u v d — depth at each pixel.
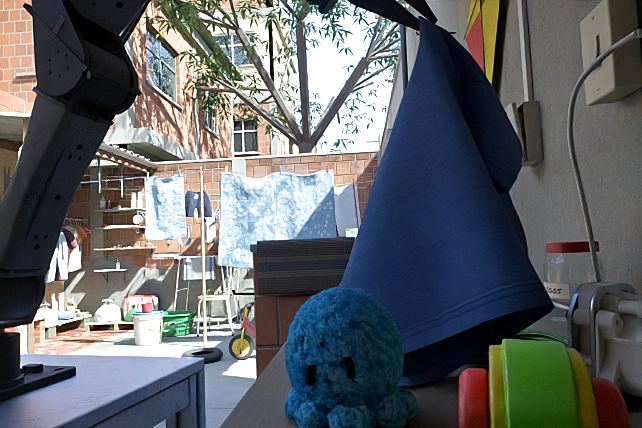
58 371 0.590
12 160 6.040
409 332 0.374
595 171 0.714
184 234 5.039
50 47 0.480
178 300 6.787
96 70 0.479
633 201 0.620
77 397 0.510
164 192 5.077
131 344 5.267
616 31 0.584
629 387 0.301
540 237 0.942
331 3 0.448
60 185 0.508
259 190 4.974
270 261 1.828
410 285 0.381
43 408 0.478
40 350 5.154
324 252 1.811
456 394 0.348
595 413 0.175
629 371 0.298
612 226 0.674
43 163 0.485
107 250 6.927
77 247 6.403
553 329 0.583
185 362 0.652
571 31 0.770
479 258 0.342
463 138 0.372
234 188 5.025
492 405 0.188
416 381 0.370
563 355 0.193
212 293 5.841
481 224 0.347
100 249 6.707
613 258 0.675
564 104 0.807
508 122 0.417
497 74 1.165
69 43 0.472
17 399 0.514
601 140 0.693
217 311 6.727
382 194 0.410
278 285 1.819
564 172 0.820
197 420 0.658
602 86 0.608
